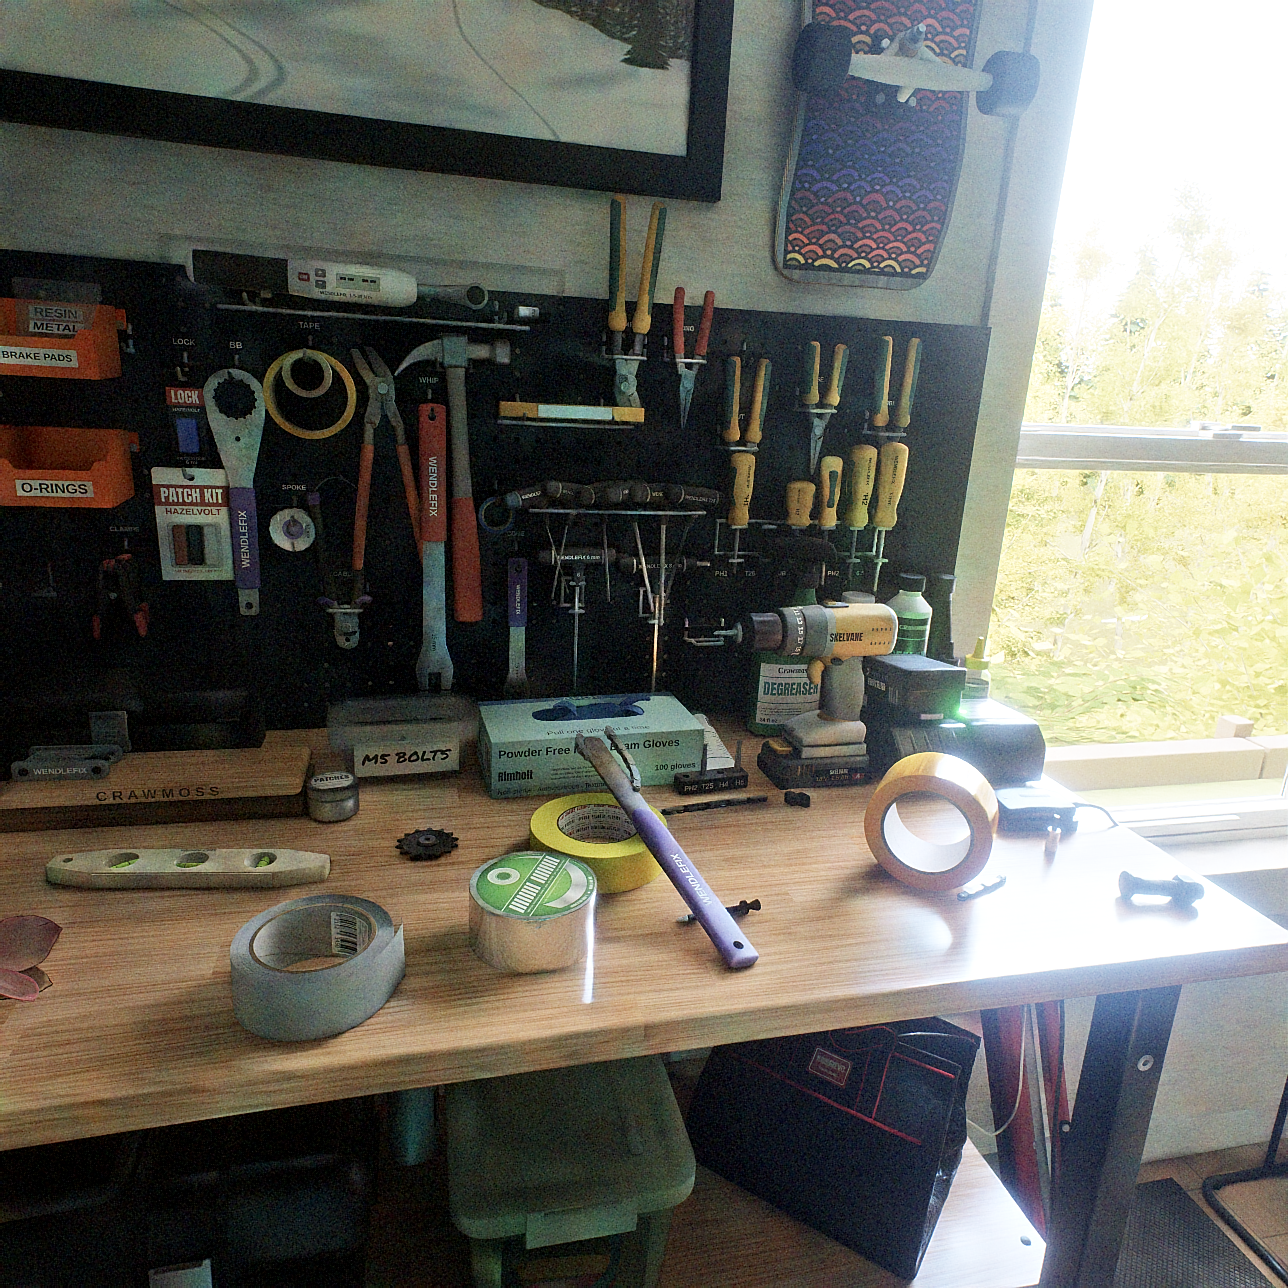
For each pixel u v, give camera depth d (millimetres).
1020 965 760
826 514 1185
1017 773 1096
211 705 1001
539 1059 654
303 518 1052
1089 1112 958
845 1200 1079
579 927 723
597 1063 1070
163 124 949
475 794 1003
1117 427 1490
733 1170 1152
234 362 1019
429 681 1174
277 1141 842
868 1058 1137
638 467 1164
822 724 1065
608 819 919
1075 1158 980
